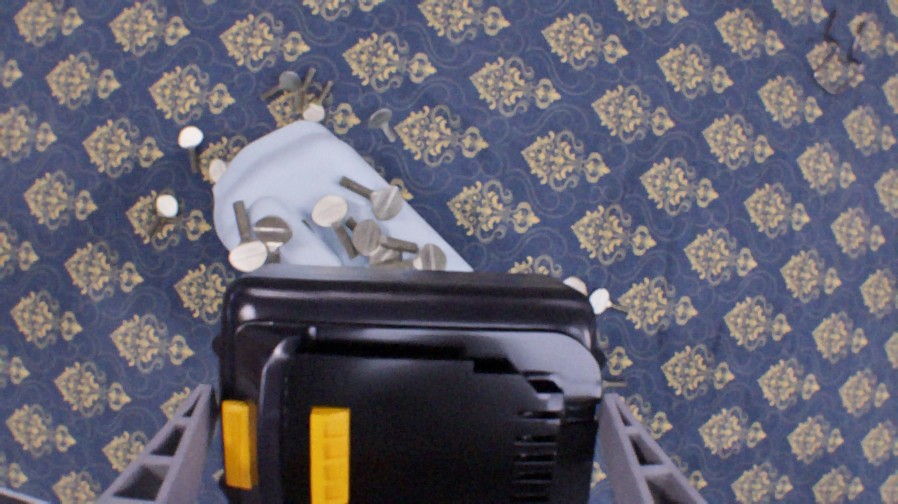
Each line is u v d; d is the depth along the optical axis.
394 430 0.150
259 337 0.147
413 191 0.475
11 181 0.445
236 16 0.455
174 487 0.128
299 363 0.146
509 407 0.152
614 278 0.493
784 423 0.516
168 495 0.124
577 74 0.481
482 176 0.479
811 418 0.519
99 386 0.462
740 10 0.490
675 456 0.508
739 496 0.517
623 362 0.498
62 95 0.445
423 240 0.329
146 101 0.453
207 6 0.452
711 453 0.511
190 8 0.451
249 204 0.319
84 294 0.457
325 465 0.146
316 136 0.357
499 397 0.151
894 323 0.523
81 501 0.465
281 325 0.154
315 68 0.463
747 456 0.515
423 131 0.473
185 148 0.458
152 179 0.457
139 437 0.467
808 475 0.523
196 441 0.144
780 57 0.496
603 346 0.496
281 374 0.143
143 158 0.455
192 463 0.141
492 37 0.473
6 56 0.437
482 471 0.153
